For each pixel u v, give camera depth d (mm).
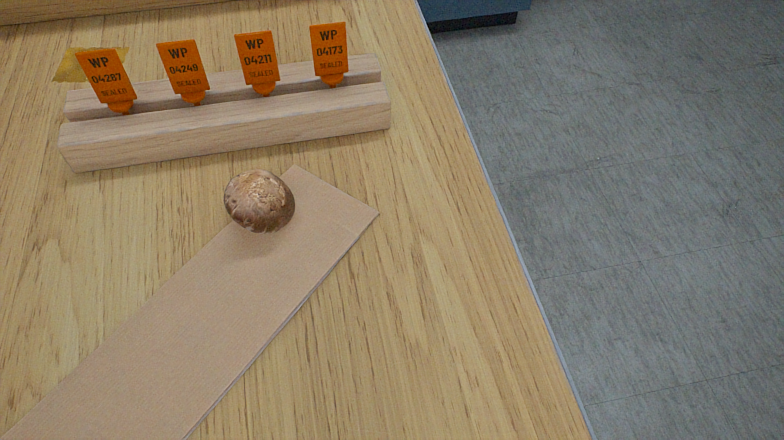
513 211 1479
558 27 1954
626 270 1374
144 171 422
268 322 345
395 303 358
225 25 530
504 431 311
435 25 1903
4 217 396
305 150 436
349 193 411
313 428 312
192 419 311
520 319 352
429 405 320
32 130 446
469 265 375
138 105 426
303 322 350
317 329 347
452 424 313
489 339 344
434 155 433
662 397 1190
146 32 522
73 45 510
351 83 451
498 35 1925
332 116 426
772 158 1595
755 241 1427
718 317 1301
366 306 356
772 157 1598
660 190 1524
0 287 363
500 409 319
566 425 314
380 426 313
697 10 2017
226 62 498
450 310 355
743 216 1474
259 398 321
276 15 539
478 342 342
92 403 317
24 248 381
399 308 356
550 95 1747
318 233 385
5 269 371
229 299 354
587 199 1504
